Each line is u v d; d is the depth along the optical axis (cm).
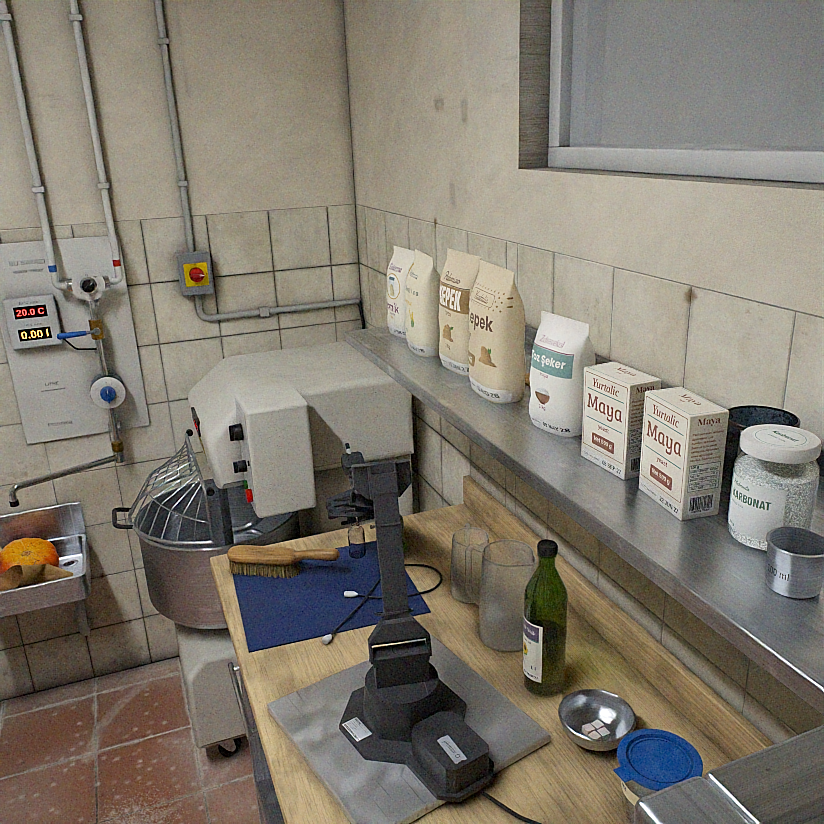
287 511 207.0
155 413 266.4
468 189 186.0
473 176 182.5
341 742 130.0
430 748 120.7
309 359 243.1
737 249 109.9
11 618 270.3
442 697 138.0
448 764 117.6
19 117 226.0
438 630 160.5
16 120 226.0
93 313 241.4
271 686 146.2
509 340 128.5
